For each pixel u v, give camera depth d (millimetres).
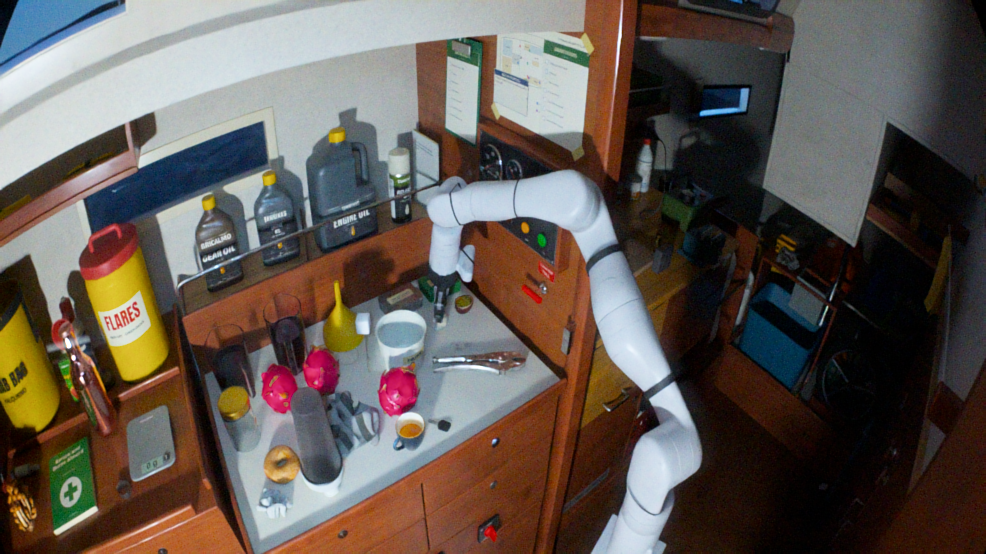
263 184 1193
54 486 684
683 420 751
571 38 917
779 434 2143
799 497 1884
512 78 1100
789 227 3146
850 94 1393
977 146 948
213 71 509
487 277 1445
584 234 909
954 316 943
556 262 1103
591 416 1494
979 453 278
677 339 1752
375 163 1493
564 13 838
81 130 405
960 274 1027
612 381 1484
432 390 1185
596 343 1307
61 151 392
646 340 778
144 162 1016
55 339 793
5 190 718
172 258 1167
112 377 955
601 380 1431
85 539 637
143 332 955
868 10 1197
